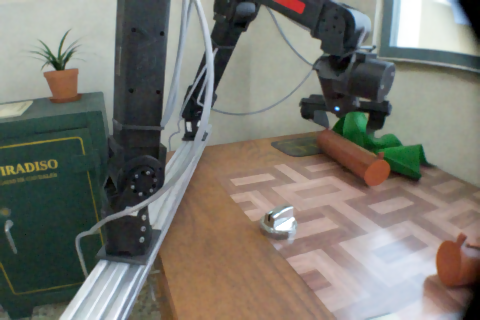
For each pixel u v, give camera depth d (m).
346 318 0.286
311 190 0.559
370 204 0.496
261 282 0.348
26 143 0.864
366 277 0.337
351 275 0.344
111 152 0.345
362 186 0.561
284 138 0.878
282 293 0.330
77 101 1.089
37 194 0.935
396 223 0.436
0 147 0.845
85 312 0.282
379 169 0.543
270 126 1.396
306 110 0.557
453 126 0.574
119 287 0.320
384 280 0.329
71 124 0.881
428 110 0.632
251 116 1.575
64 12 1.176
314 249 0.397
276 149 0.790
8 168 0.876
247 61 1.486
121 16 0.273
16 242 0.977
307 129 1.124
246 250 0.406
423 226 0.420
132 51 0.274
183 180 0.565
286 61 1.186
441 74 0.581
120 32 0.279
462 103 0.542
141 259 0.347
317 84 1.024
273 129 1.373
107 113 1.393
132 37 0.270
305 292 0.328
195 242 0.429
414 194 0.515
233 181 0.614
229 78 1.495
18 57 1.191
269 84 1.347
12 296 1.057
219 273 0.367
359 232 0.424
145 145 0.315
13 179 0.894
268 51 1.307
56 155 0.904
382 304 0.296
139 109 0.298
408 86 0.675
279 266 0.372
